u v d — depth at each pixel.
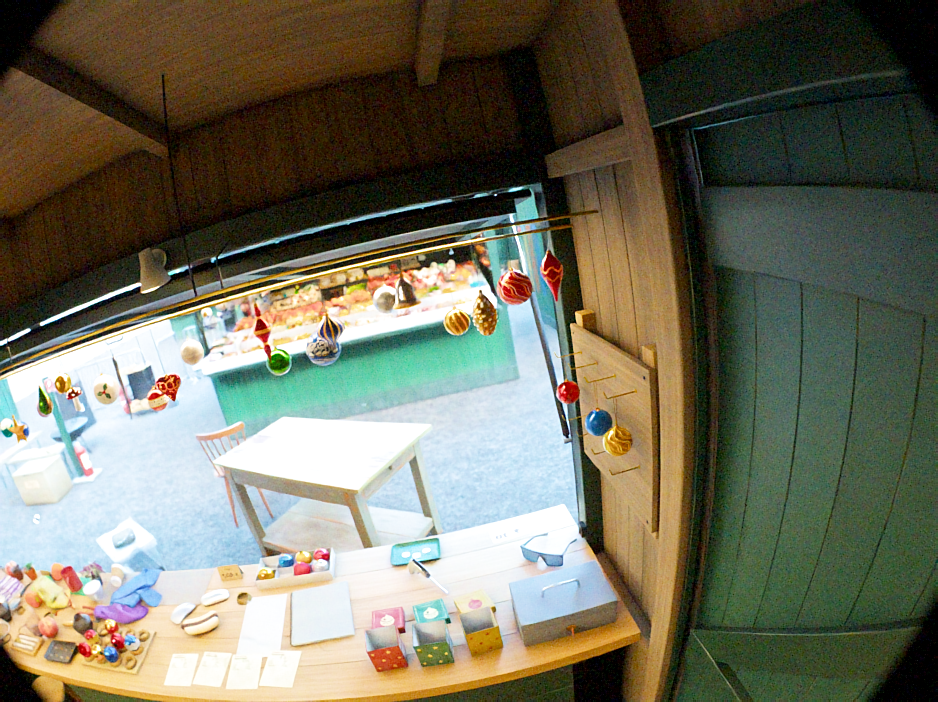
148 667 1.046
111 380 1.013
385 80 1.088
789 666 0.472
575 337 1.207
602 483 1.391
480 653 1.090
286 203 1.081
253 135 1.080
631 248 0.894
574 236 1.189
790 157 0.408
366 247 1.851
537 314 1.430
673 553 0.796
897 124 0.238
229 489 3.503
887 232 0.283
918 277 0.257
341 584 1.443
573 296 1.242
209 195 1.105
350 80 1.082
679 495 0.748
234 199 1.118
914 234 0.250
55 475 4.299
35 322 1.036
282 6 0.646
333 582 1.471
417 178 1.107
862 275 0.331
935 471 0.267
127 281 1.064
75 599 1.342
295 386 5.356
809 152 0.375
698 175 0.606
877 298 0.317
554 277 0.916
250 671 1.077
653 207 0.644
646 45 0.544
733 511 0.687
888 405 0.338
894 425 0.330
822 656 0.399
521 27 0.936
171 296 1.200
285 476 2.568
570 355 1.283
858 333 0.375
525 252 8.073
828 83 0.256
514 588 1.206
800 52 0.269
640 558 1.154
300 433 3.145
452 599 1.322
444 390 5.575
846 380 0.403
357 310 5.297
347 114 1.101
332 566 1.527
